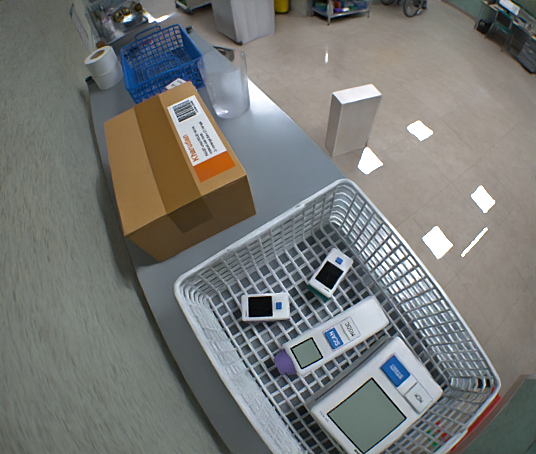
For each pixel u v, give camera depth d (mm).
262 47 3101
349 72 2783
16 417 85
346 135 2070
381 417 242
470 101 2565
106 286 336
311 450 275
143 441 194
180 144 363
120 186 341
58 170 343
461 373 301
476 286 1713
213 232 413
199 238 407
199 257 408
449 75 2782
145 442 195
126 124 394
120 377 240
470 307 1653
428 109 2496
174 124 381
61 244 271
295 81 2740
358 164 2229
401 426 234
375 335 336
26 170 247
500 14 2726
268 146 488
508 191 2030
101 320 275
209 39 3320
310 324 350
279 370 303
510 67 3025
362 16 3496
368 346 329
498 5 2974
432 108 2503
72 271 269
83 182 431
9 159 213
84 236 344
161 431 234
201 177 336
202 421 341
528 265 1711
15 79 257
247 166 472
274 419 278
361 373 268
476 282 1726
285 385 324
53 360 160
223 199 353
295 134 497
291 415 306
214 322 349
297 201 437
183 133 371
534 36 2516
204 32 3446
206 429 332
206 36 3375
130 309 370
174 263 407
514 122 2426
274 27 3175
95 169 532
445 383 297
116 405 200
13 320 138
